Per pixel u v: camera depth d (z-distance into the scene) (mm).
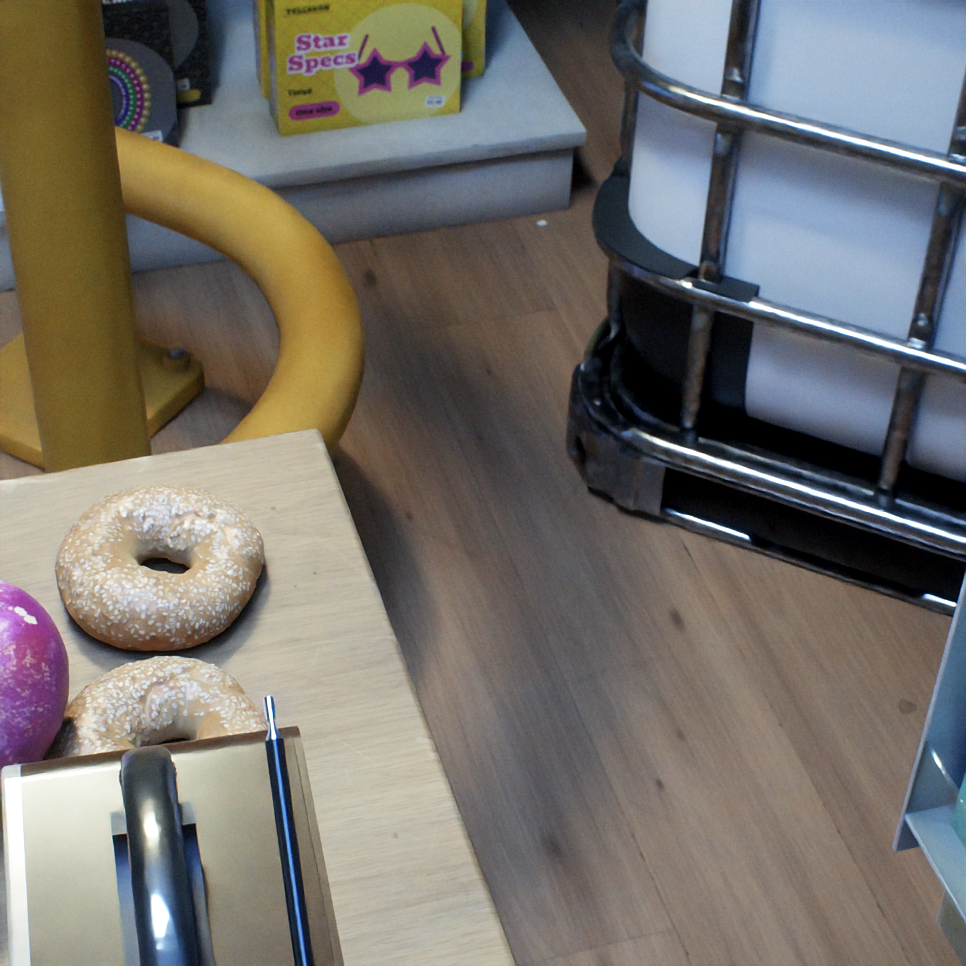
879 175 1882
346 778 790
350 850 764
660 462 2169
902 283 1942
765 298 2022
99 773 611
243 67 2697
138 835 515
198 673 798
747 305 1997
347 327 1839
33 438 2262
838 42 1818
